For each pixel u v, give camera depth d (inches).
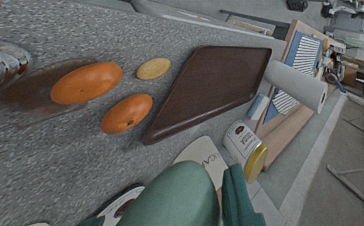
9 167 5.98
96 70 6.54
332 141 28.80
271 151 21.61
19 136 6.08
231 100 15.93
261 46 19.69
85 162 7.70
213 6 50.07
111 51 8.00
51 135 6.73
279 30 34.10
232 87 15.82
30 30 6.00
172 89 10.12
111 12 7.83
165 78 10.40
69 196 7.39
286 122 29.79
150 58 9.52
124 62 8.50
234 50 15.40
